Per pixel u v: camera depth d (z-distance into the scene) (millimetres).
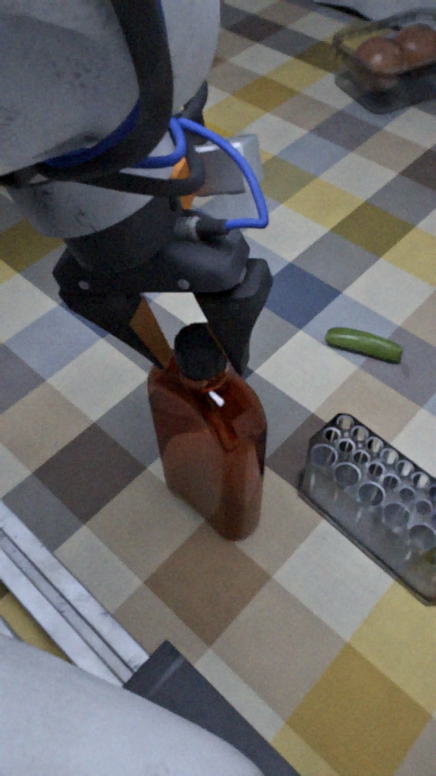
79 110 148
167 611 483
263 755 385
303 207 766
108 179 207
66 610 452
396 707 440
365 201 770
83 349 640
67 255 321
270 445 568
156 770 125
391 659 459
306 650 464
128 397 603
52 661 153
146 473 554
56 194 249
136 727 135
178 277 299
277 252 719
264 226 277
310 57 982
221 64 975
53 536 521
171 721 145
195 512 531
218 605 485
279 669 457
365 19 1212
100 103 147
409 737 429
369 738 429
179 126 275
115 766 122
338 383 608
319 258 712
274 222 751
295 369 619
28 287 695
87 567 505
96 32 100
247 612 481
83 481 551
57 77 139
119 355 634
